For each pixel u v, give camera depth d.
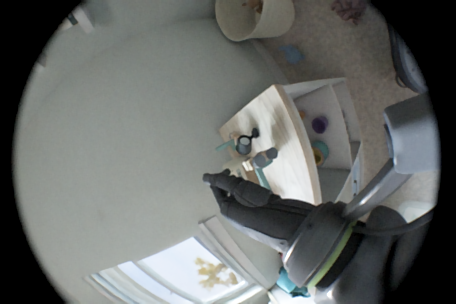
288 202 0.075
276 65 0.619
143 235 0.427
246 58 0.565
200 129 0.505
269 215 0.075
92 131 0.337
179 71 0.460
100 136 0.357
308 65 0.454
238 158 0.386
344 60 0.268
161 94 0.444
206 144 0.515
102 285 0.297
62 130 0.253
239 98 0.556
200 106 0.501
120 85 0.371
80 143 0.312
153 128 0.443
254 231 0.082
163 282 0.525
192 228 0.502
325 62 0.359
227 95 0.537
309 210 0.064
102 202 0.361
